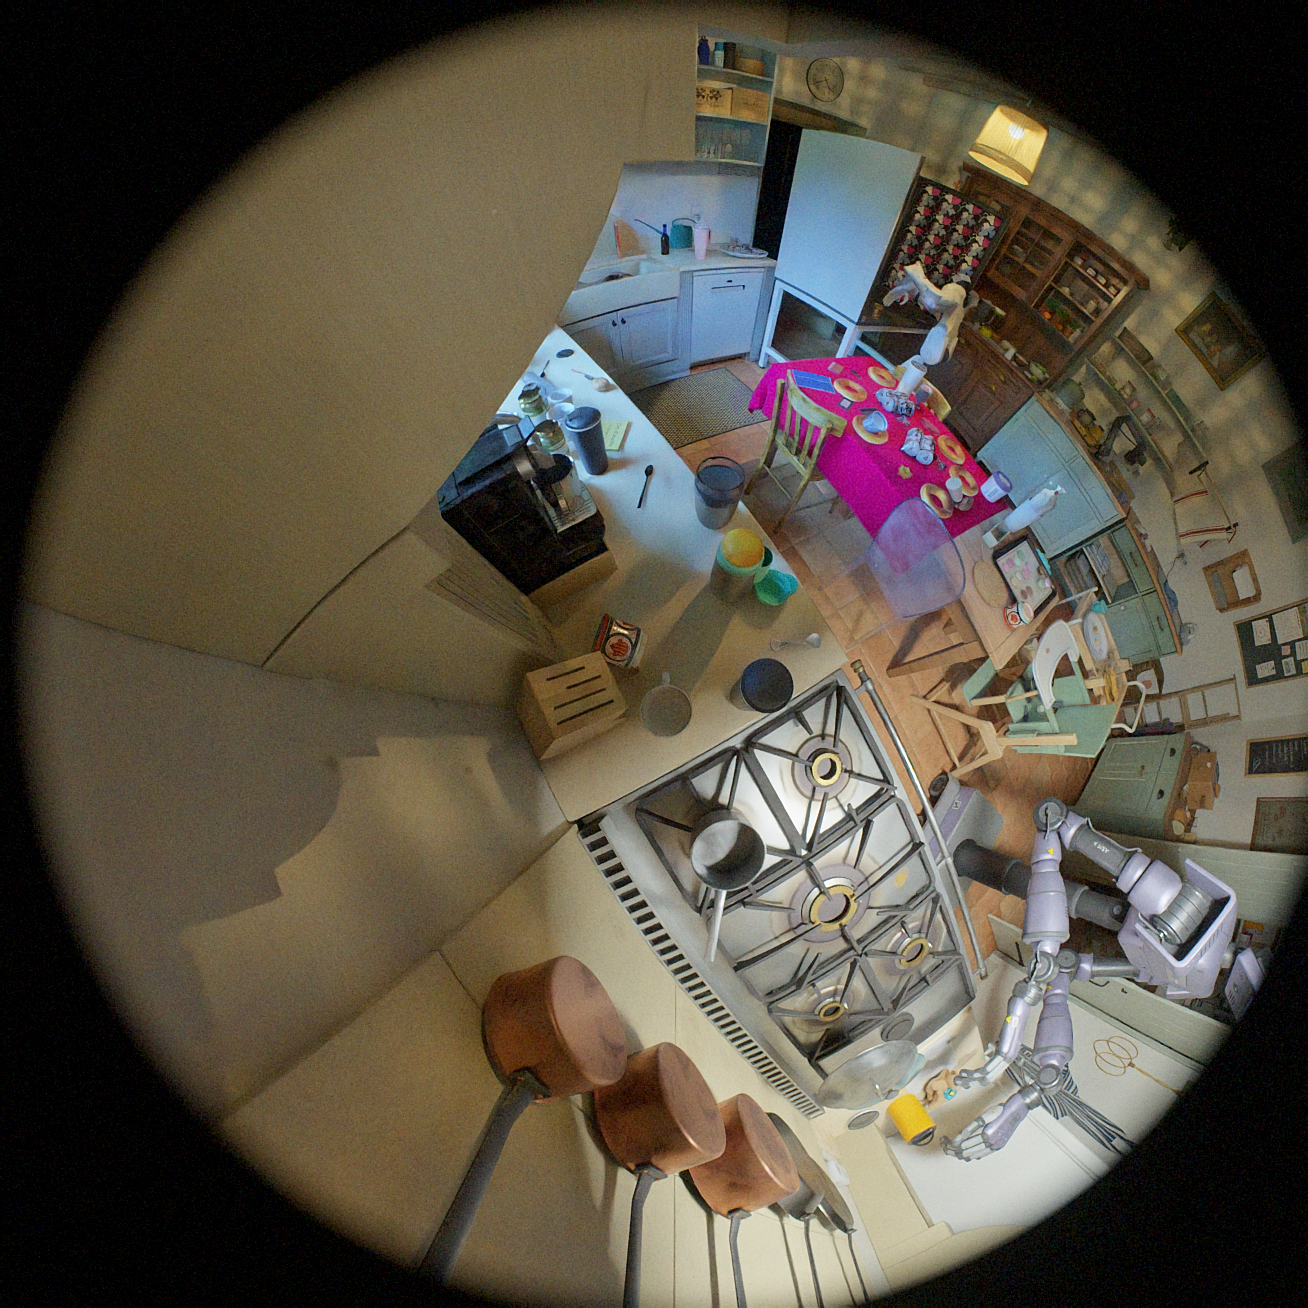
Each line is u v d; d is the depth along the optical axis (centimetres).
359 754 23.3
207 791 7.2
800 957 57.8
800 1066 48.5
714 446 188.4
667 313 149.1
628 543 73.5
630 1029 29.7
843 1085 28.0
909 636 163.4
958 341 140.6
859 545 174.6
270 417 5.7
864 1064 29.5
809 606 70.7
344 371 6.9
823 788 66.2
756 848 57.1
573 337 141.5
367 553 16.1
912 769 67.2
